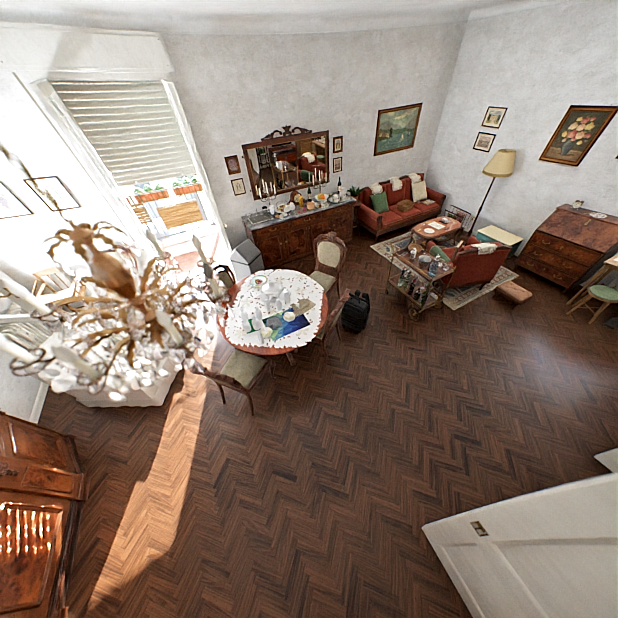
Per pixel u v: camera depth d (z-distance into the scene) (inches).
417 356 129.53
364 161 189.73
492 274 148.40
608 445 100.01
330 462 97.78
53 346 27.83
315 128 158.71
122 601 77.64
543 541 39.51
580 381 117.54
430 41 161.95
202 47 116.30
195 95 123.88
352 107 161.88
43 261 136.07
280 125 148.40
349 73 149.76
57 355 28.22
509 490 90.46
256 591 76.62
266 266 181.90
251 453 101.12
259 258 159.28
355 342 137.34
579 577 36.51
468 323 143.41
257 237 164.24
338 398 115.64
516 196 173.44
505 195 178.84
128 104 120.37
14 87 102.06
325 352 122.60
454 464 95.90
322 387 119.75
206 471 97.55
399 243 204.17
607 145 134.37
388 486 91.84
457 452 98.61
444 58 172.65
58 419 115.13
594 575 34.39
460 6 143.65
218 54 119.74
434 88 181.72
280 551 81.66
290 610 74.07
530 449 98.93
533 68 147.49
